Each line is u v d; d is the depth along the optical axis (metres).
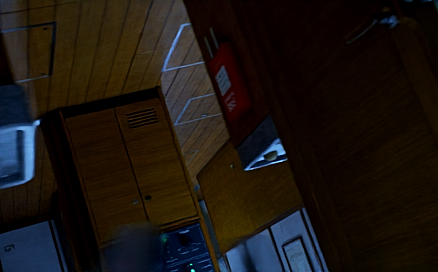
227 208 7.333
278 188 5.947
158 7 3.442
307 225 5.577
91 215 4.205
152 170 4.385
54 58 3.624
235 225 7.224
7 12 3.015
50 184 6.183
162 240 4.278
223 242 7.741
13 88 1.515
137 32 3.647
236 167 6.782
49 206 7.047
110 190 4.279
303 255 5.780
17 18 3.093
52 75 3.831
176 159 4.447
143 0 3.316
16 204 6.490
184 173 4.441
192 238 4.329
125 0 3.257
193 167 7.561
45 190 6.337
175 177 4.409
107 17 3.366
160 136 4.467
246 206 6.784
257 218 6.584
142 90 4.558
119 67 4.037
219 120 5.972
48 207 7.077
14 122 1.486
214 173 7.457
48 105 4.259
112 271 0.175
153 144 4.438
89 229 4.311
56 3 3.075
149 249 0.192
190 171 7.721
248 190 6.628
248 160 2.870
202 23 2.987
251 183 6.510
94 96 4.370
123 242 0.192
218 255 9.902
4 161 1.807
